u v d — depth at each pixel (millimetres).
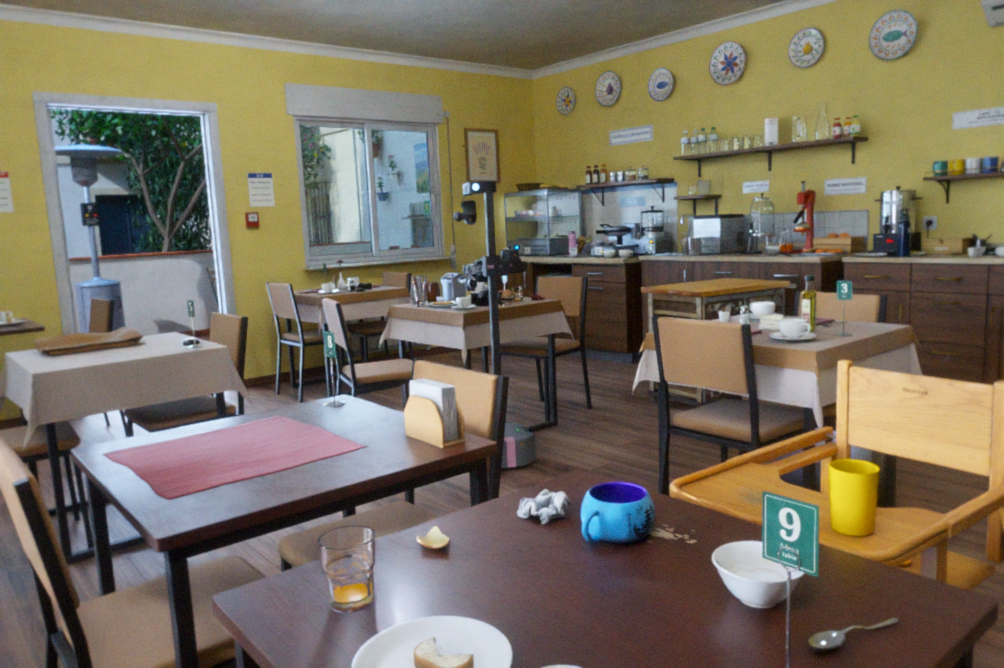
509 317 4122
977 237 4568
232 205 5763
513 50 6583
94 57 5091
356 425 1812
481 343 4007
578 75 7097
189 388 3060
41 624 2421
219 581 1663
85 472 1593
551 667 678
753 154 5801
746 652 811
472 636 845
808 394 2494
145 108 5317
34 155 4916
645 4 5325
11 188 4850
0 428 4911
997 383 1344
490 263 3531
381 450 1601
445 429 1615
